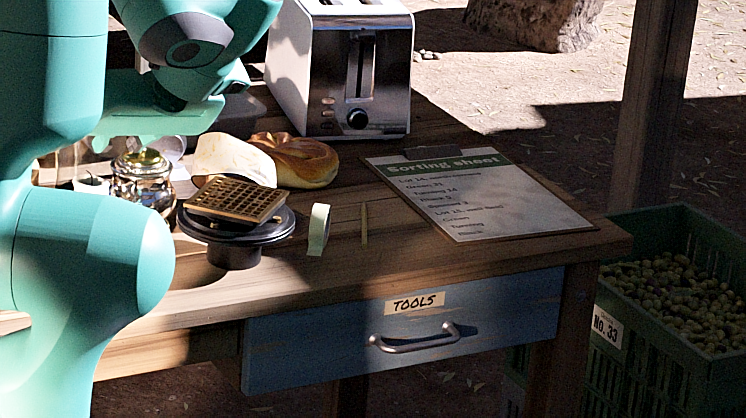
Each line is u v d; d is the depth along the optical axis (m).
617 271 3.185
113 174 2.274
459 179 2.552
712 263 3.214
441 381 3.821
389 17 2.605
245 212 2.186
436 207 2.452
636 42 3.479
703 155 5.198
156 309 2.116
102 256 1.517
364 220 2.386
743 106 5.627
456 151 2.641
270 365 2.238
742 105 5.635
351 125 2.623
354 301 2.263
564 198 2.531
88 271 1.517
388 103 2.641
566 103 5.522
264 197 2.233
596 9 6.107
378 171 2.560
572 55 5.972
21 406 1.574
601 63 5.918
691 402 2.751
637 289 3.141
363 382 3.104
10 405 1.574
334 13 2.591
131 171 2.252
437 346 2.303
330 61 2.592
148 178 2.251
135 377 3.735
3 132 1.501
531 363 2.527
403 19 2.609
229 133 2.606
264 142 2.512
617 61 5.944
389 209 2.446
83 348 1.560
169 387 3.707
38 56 1.486
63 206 1.537
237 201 2.222
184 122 2.164
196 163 2.351
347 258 2.288
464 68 5.759
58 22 1.484
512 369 3.202
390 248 2.327
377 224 2.396
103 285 1.522
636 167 3.527
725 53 6.124
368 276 2.244
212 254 2.233
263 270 2.236
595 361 2.982
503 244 2.366
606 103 5.553
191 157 2.564
